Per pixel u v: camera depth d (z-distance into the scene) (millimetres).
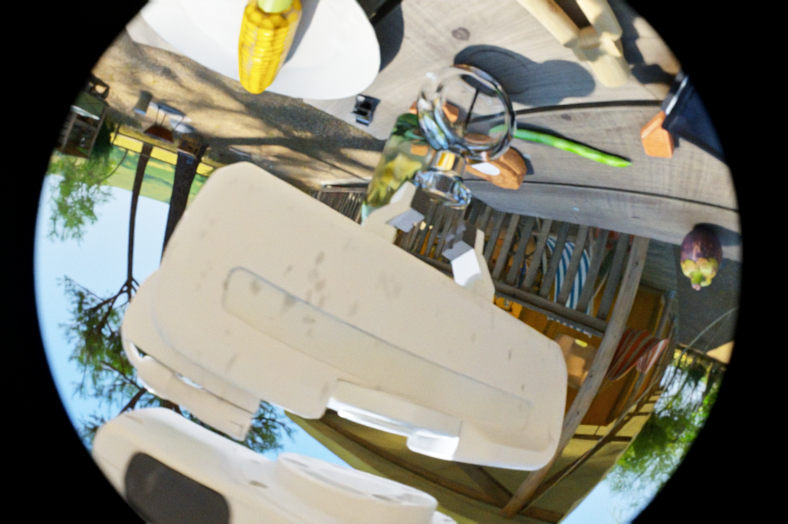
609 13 74
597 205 327
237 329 82
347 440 3208
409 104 295
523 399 127
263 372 81
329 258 106
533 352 137
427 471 2203
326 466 104
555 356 145
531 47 142
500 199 507
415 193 151
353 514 65
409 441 127
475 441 99
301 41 213
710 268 178
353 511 65
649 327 3055
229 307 86
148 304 81
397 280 115
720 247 173
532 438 115
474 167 362
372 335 104
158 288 74
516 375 127
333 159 3956
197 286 80
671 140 132
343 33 187
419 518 72
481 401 116
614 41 88
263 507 52
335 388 90
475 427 104
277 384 82
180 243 82
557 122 211
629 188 241
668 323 4725
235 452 97
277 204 103
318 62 247
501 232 4589
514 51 153
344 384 90
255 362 81
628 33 86
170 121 4130
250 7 131
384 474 2143
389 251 119
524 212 518
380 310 108
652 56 89
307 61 249
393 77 248
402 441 3327
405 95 277
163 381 74
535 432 118
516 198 462
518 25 128
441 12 142
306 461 98
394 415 83
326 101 353
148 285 83
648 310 3138
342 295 103
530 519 1317
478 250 158
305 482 72
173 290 76
